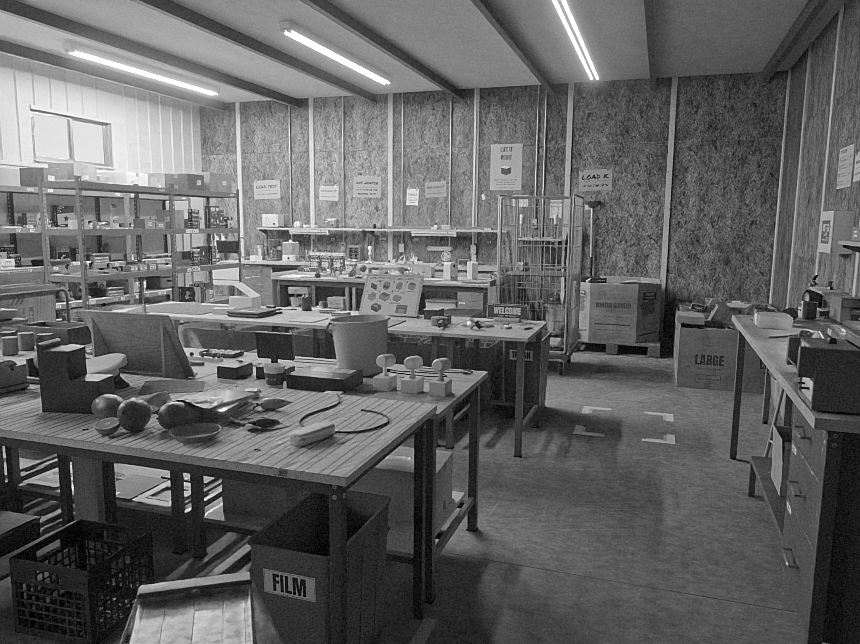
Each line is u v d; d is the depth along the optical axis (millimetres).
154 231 6918
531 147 8814
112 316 2899
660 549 3054
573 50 6963
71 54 7307
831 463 1955
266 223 9868
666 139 8280
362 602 2176
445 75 8186
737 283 8239
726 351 5965
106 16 5939
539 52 7056
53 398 2265
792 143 7295
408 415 2276
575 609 2572
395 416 2263
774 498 3081
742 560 2960
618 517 3385
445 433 4719
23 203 7580
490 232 9138
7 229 6882
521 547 3062
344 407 2368
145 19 6018
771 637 2407
